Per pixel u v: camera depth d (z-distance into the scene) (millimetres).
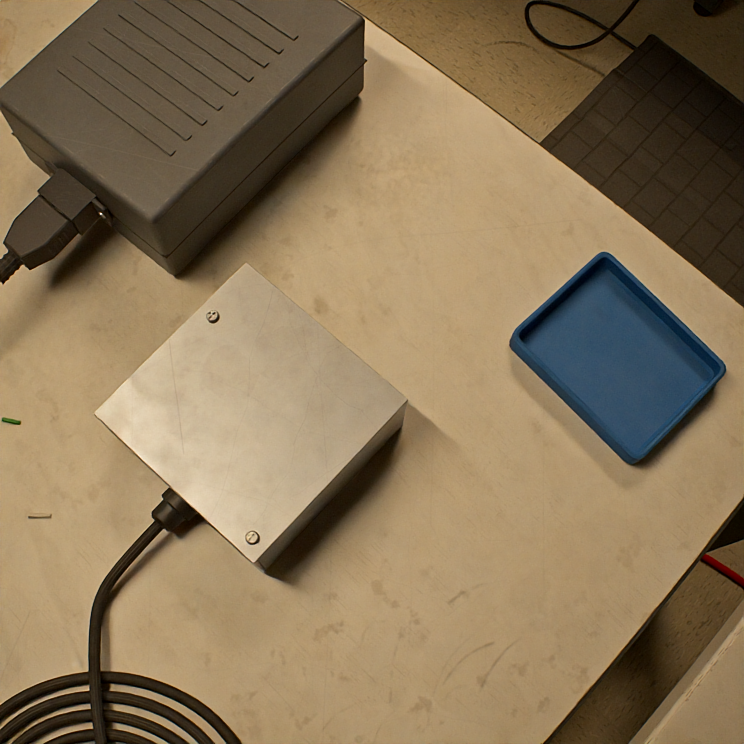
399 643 512
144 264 569
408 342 557
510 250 573
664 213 1565
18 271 568
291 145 565
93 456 538
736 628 555
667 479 536
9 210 579
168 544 525
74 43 521
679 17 1681
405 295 565
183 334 501
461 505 532
